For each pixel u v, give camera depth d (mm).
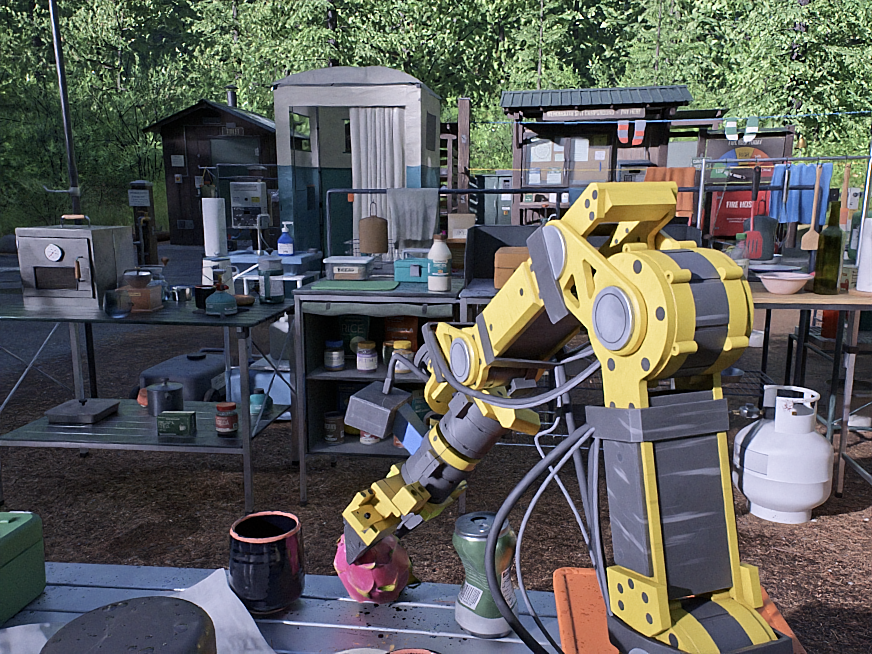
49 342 6039
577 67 31794
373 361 2892
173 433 2939
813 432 2816
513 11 25298
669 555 500
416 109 6182
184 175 15321
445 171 16553
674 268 479
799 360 3574
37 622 849
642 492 496
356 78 6261
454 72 25891
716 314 477
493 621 792
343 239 7637
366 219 3723
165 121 14886
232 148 15069
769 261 3855
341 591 897
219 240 3770
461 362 711
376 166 6345
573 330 661
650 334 480
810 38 18973
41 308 2999
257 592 832
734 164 12635
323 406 3134
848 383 2997
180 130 15163
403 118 6259
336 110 7420
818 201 3400
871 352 3704
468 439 764
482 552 778
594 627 714
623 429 501
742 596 518
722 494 517
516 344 663
